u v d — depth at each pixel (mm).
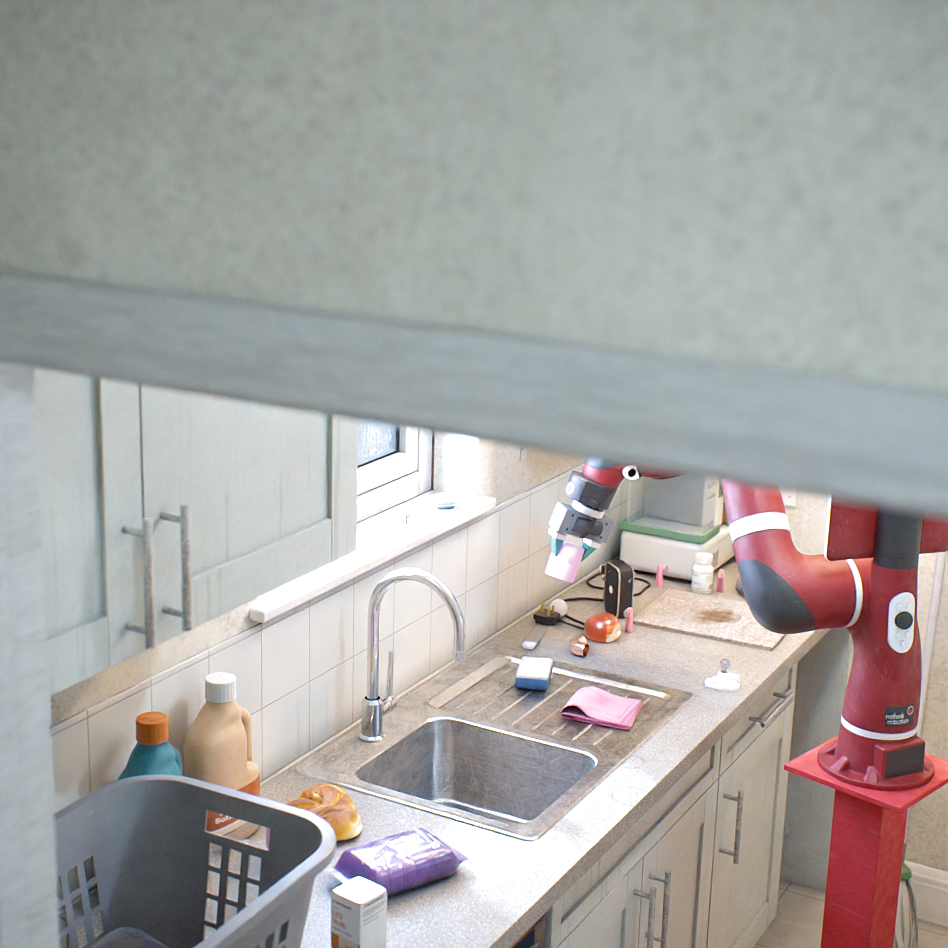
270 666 2926
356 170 1024
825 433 891
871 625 2901
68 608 1973
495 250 986
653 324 944
